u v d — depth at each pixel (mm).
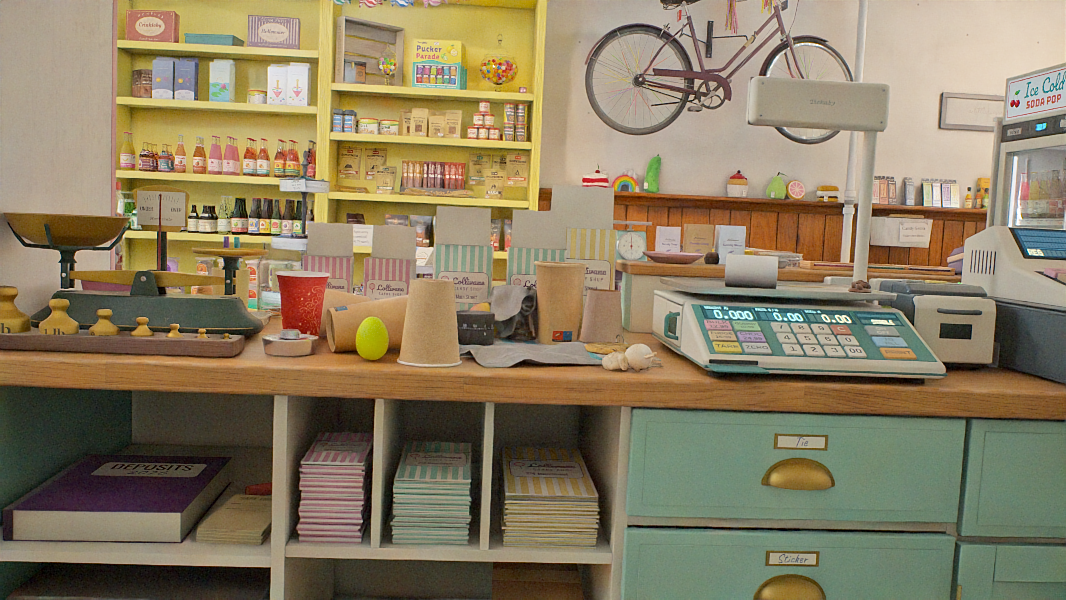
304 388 1180
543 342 1494
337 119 5434
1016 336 1429
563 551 1265
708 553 1251
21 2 1416
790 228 6034
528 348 1392
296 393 1181
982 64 6045
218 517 1323
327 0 5355
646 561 1246
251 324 1401
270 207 5783
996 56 6047
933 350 1412
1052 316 1340
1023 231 1534
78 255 1661
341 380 1183
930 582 1276
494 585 1398
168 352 1215
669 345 1449
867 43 5982
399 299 1342
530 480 1329
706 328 1296
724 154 5985
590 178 5846
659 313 1538
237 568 1409
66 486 1353
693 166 5978
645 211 5961
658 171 5882
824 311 1367
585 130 5912
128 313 1366
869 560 1267
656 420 1231
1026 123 4533
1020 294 1447
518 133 5544
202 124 5711
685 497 1242
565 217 1678
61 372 1158
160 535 1266
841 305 1413
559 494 1265
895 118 6038
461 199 5511
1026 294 1431
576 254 1745
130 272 1406
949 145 6079
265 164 5438
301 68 5390
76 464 1470
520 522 1272
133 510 1261
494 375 1196
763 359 1236
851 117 1533
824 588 1266
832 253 6066
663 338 1506
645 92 5915
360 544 1255
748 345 1257
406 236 1658
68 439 1509
